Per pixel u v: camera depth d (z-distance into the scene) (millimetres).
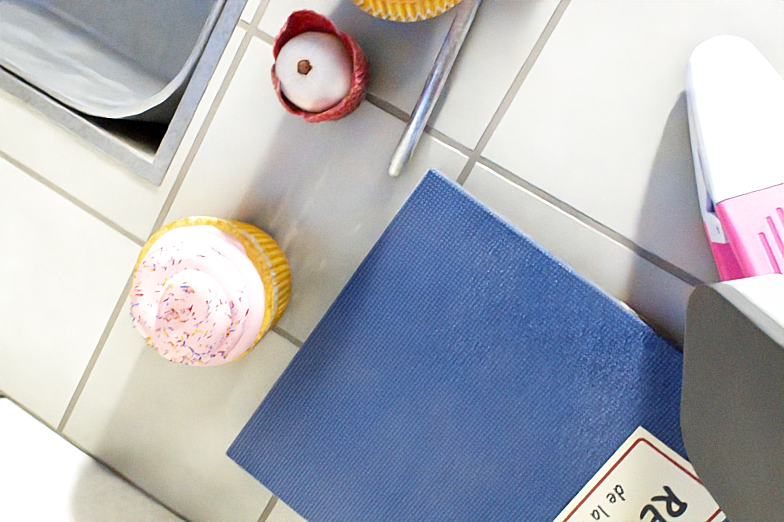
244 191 296
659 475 253
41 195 319
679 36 249
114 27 496
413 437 273
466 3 253
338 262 290
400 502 278
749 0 243
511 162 269
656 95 254
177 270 251
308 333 297
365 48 276
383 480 279
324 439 282
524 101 265
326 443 282
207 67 291
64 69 355
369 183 283
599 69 257
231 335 254
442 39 269
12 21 399
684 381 67
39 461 313
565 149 263
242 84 290
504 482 267
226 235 264
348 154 283
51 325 327
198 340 246
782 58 243
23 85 313
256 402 307
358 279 270
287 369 282
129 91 388
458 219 258
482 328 261
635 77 254
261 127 290
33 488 298
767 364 52
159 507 325
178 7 483
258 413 288
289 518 311
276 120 288
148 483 326
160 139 350
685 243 258
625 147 258
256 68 287
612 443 256
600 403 255
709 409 63
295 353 300
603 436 256
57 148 314
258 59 287
